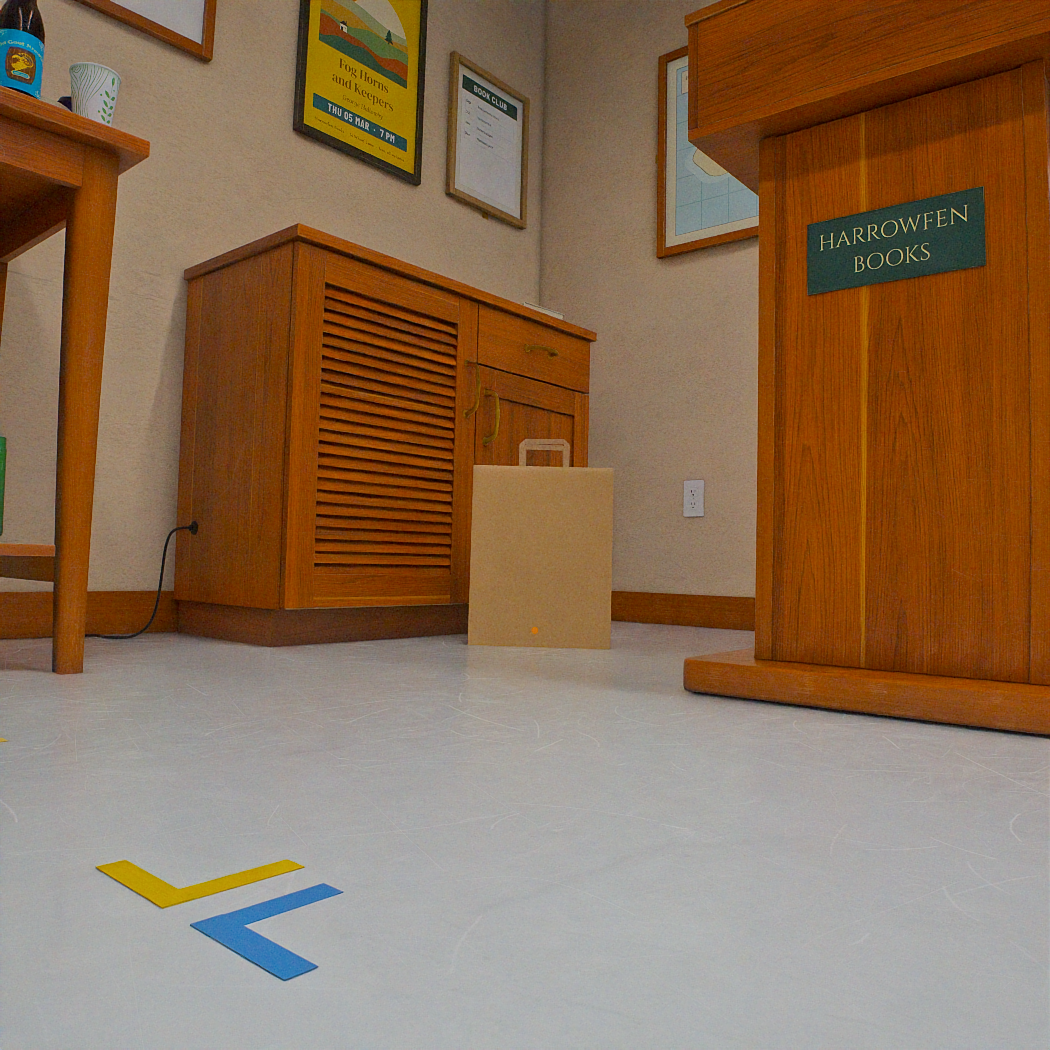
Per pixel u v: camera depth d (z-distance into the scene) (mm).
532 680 1396
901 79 1160
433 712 1084
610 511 1946
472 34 2872
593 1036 346
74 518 1313
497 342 2244
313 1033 342
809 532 1269
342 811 651
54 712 998
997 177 1120
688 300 2733
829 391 1259
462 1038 342
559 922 459
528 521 1952
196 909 460
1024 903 489
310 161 2365
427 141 2710
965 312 1141
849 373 1240
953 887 515
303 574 1776
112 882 492
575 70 3075
